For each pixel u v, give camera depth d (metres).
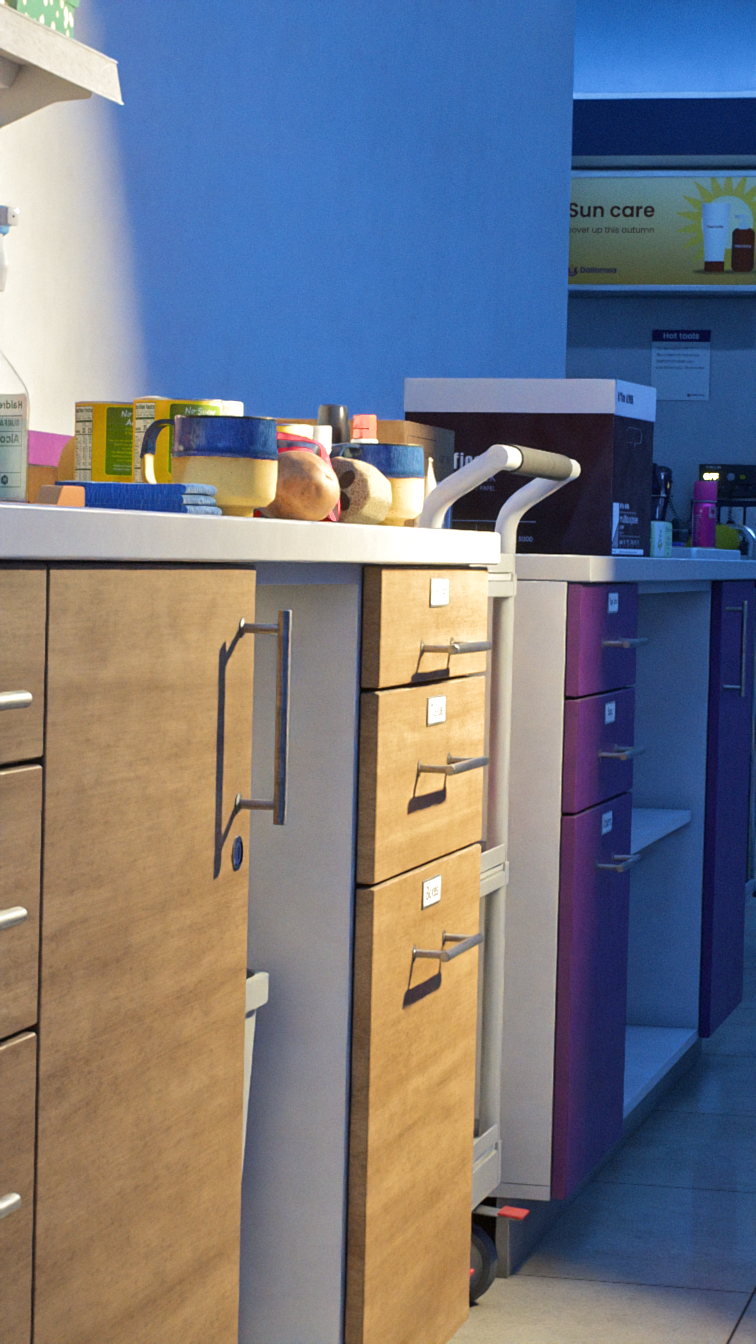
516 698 3.774
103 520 1.924
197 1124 2.206
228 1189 2.290
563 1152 3.780
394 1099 2.813
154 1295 2.119
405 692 2.801
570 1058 3.784
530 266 6.870
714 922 5.105
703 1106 5.040
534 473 3.402
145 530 2.007
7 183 3.677
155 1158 2.111
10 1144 1.831
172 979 2.135
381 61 5.463
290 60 4.880
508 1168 3.794
